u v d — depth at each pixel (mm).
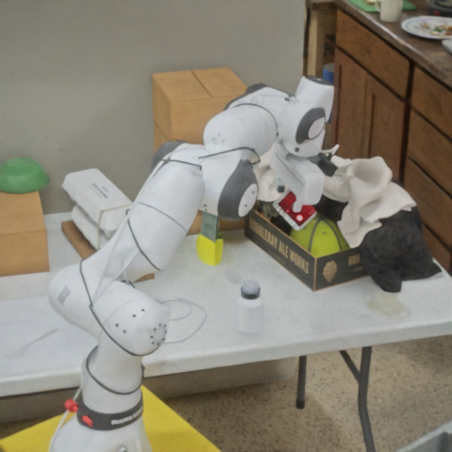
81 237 2704
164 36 2825
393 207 2500
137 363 1899
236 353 2312
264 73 2953
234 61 2913
